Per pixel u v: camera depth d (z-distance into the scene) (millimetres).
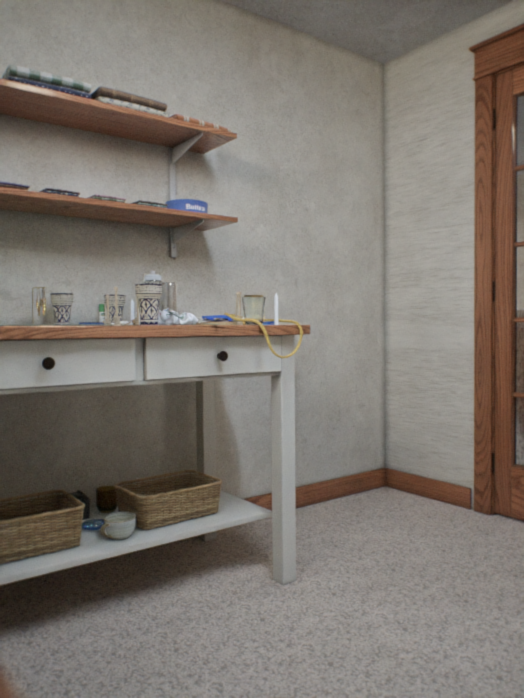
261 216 2716
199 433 2439
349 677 1479
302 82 2849
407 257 3100
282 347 1987
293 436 2024
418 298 3049
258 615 1803
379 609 1834
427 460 3029
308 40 2866
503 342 2671
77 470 2220
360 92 3088
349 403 3084
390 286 3198
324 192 2949
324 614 1805
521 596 1913
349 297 3069
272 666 1530
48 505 2036
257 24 2682
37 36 2103
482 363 2740
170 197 2419
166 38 2408
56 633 1706
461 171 2824
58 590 1988
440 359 2949
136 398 2359
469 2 2601
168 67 2416
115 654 1593
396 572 2109
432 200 2963
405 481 3131
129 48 2313
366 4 2609
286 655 1581
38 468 2134
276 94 2755
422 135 3002
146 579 2069
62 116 2049
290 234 2822
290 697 1401
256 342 1915
